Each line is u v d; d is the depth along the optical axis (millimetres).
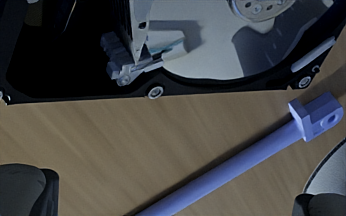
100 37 299
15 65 283
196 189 397
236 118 385
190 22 287
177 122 365
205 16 289
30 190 123
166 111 356
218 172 398
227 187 425
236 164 398
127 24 276
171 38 289
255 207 455
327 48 332
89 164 356
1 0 243
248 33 307
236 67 318
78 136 340
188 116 366
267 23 308
